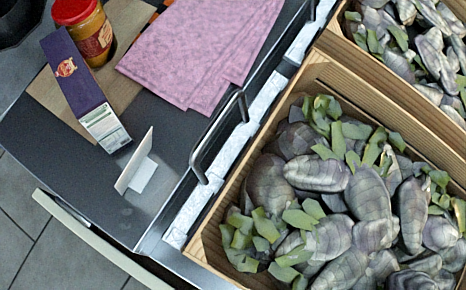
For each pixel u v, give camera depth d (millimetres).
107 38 478
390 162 413
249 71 520
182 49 508
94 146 479
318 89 474
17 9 721
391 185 414
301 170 394
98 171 466
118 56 525
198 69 501
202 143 386
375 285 369
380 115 440
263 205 382
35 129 488
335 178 394
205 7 539
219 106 499
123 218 444
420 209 401
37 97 502
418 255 397
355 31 463
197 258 330
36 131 487
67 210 543
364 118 468
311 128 419
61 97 501
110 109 376
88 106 351
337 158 403
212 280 501
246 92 526
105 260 1244
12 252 1239
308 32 534
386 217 391
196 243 334
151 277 515
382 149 417
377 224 386
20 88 715
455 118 447
